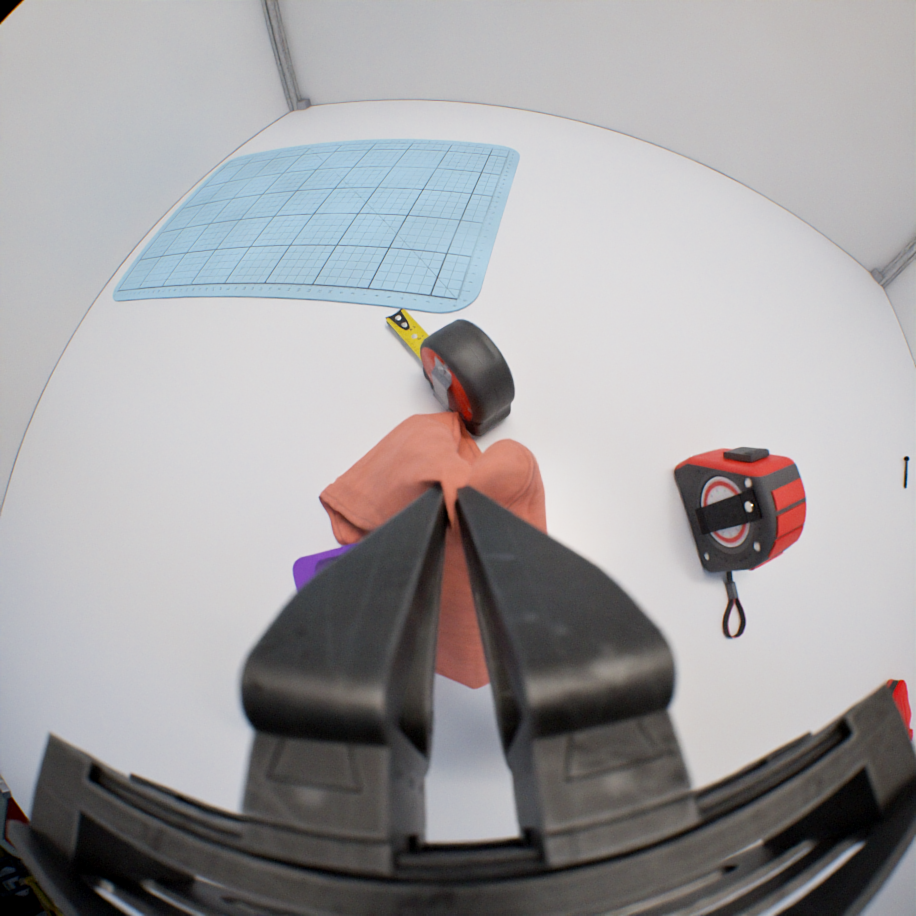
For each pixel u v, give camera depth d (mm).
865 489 212
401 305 246
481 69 339
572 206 298
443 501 95
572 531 201
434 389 206
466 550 90
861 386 250
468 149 331
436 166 315
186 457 209
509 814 146
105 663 155
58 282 204
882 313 307
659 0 157
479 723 166
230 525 196
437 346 173
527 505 166
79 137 127
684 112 308
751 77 203
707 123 307
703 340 249
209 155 331
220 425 217
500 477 125
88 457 206
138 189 254
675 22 181
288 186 309
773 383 240
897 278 296
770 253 305
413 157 323
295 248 269
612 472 212
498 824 143
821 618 179
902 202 194
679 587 190
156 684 157
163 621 173
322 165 323
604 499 207
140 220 283
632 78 290
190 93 227
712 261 285
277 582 187
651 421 224
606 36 240
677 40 206
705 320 257
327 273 257
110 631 164
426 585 67
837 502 208
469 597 120
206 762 143
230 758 147
